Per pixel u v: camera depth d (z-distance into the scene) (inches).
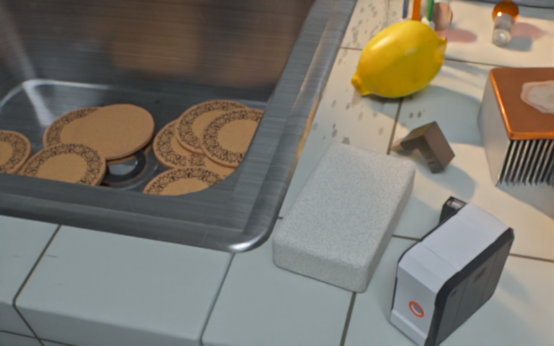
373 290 14.01
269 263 14.55
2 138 28.78
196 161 27.25
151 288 14.23
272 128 17.26
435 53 16.45
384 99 18.03
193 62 28.99
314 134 17.20
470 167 16.26
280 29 26.65
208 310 13.91
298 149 16.67
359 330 13.40
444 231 11.88
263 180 16.05
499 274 12.87
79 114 29.79
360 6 21.10
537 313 13.53
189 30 27.69
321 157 15.11
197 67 29.16
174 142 28.31
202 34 27.70
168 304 13.95
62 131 29.08
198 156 27.43
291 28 26.48
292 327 13.50
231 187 15.94
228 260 14.73
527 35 19.83
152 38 28.45
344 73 18.83
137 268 14.59
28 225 15.52
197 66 29.11
